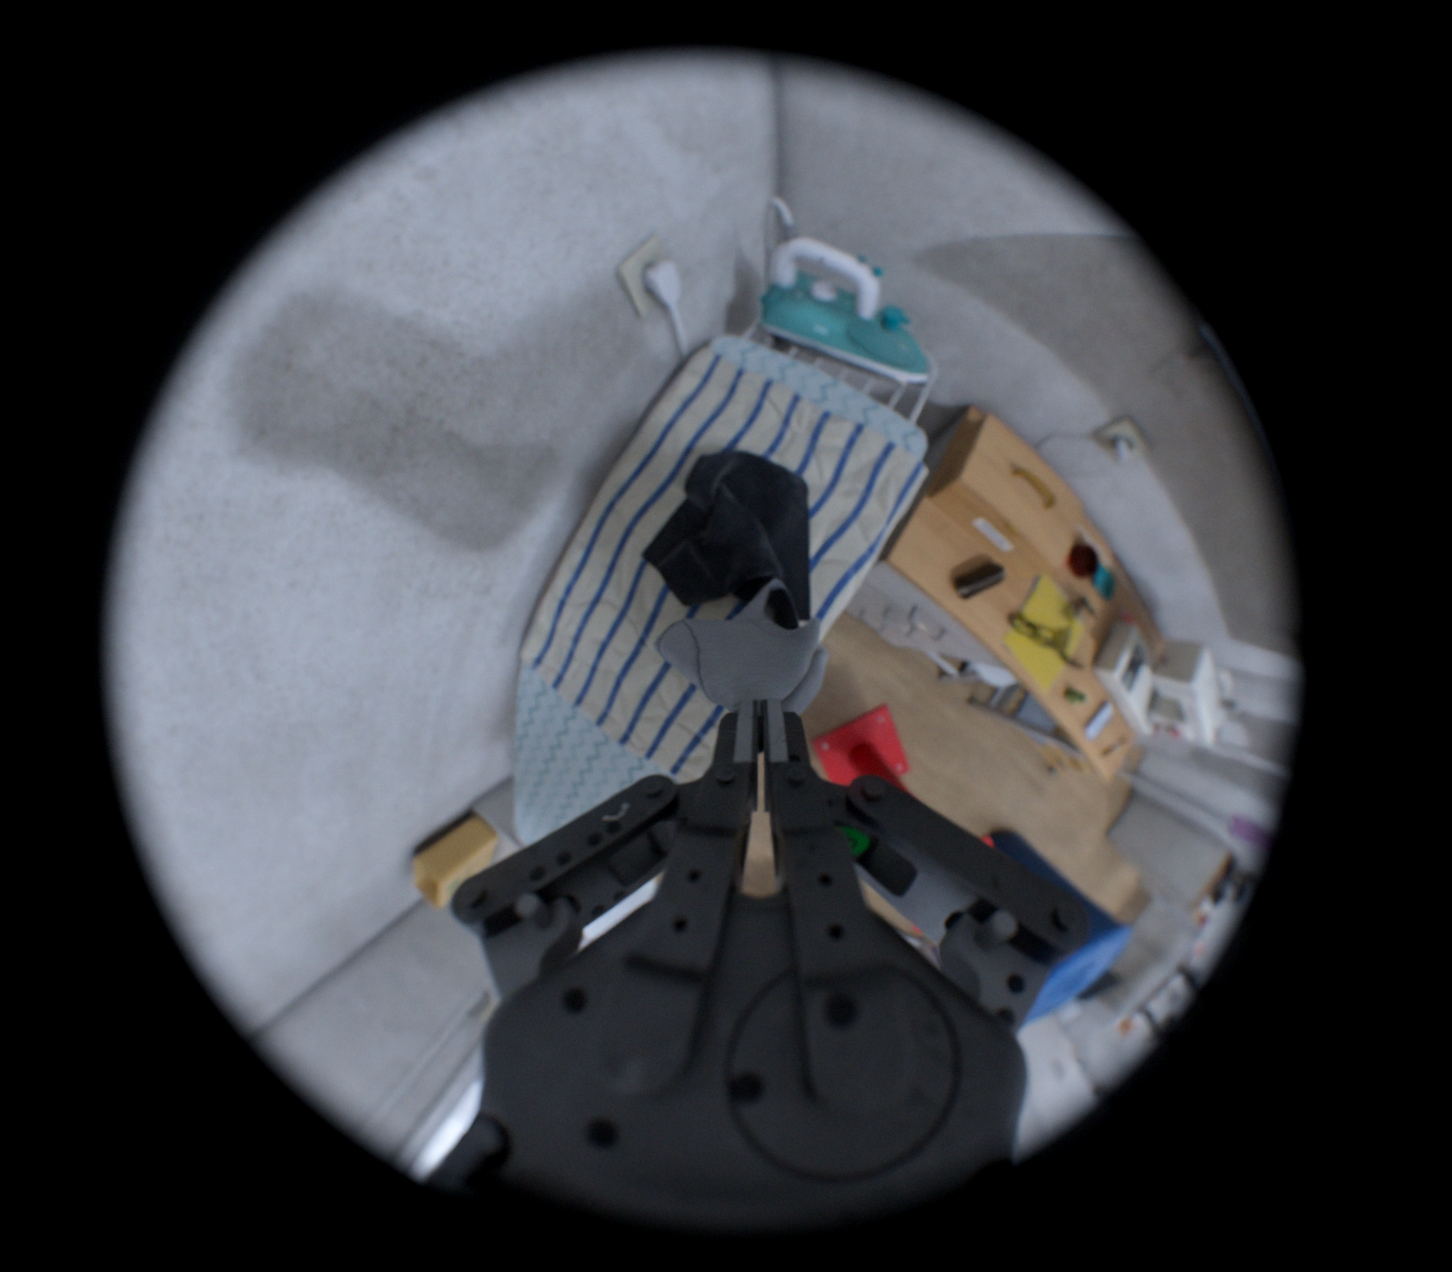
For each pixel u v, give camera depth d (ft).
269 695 0.457
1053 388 0.805
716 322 1.269
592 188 0.335
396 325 0.331
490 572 1.223
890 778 3.100
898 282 0.901
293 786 0.589
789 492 1.152
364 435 0.454
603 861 0.187
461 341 0.504
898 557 1.626
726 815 0.205
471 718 1.650
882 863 0.198
